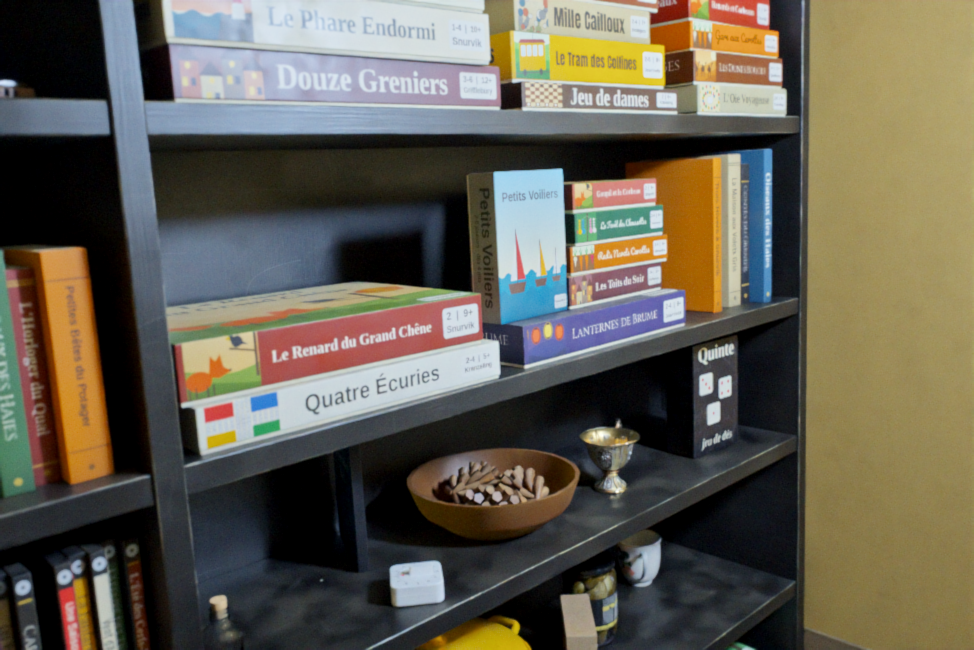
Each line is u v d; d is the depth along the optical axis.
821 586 1.673
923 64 1.405
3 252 0.782
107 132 0.707
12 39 0.848
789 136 1.524
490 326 1.128
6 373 0.707
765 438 1.591
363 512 1.114
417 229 1.321
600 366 1.179
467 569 1.119
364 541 1.120
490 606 1.068
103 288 0.774
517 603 1.550
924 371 1.476
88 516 0.722
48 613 0.766
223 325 0.882
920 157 1.429
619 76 1.180
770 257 1.517
